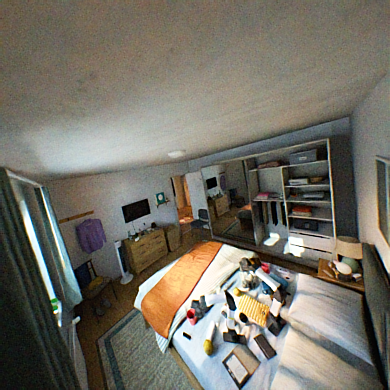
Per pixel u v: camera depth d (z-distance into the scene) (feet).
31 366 1.215
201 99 2.065
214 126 3.680
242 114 3.164
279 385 2.827
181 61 1.273
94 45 0.971
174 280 6.281
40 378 1.233
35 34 0.836
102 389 4.750
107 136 2.786
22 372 1.204
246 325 4.235
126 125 2.442
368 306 3.882
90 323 7.190
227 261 6.822
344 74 2.217
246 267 4.517
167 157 8.362
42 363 1.241
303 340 3.413
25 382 1.212
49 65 1.049
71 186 8.741
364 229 5.406
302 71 1.870
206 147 7.502
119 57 1.103
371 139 3.713
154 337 5.955
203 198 14.645
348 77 2.361
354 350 3.161
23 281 1.377
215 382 3.262
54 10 0.747
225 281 5.945
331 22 1.187
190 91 1.793
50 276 5.321
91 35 0.905
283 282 5.199
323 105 3.842
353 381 2.679
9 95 1.254
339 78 2.327
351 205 7.541
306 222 7.986
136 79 1.382
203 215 14.035
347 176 7.426
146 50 1.091
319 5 1.018
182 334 4.314
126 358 5.441
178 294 5.517
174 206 14.301
